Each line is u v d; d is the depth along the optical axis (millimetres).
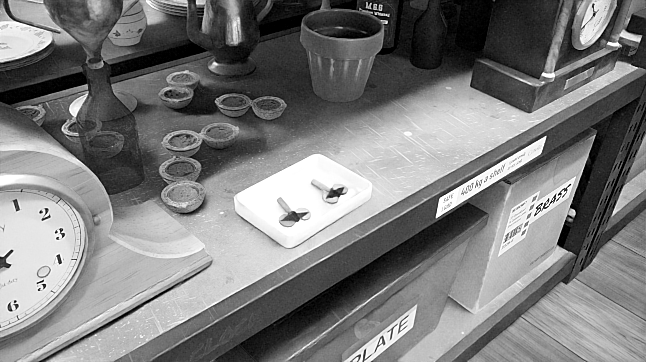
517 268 1376
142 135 928
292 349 848
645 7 1504
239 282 681
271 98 996
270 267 703
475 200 1205
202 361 647
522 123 1016
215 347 650
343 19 1075
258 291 670
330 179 848
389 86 1108
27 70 1091
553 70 1020
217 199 805
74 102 989
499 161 928
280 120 986
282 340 860
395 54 1229
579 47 1059
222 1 1031
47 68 1101
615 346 1402
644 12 1387
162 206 787
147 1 1349
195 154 892
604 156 1355
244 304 653
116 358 590
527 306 1409
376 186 847
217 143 881
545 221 1351
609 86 1147
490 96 1093
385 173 874
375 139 951
